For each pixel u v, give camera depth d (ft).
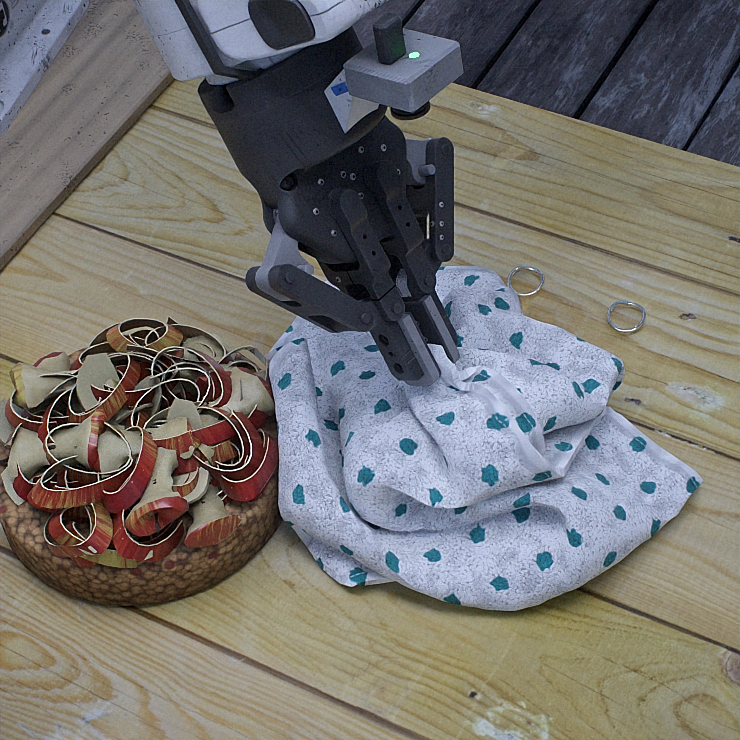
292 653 2.670
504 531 2.670
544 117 3.443
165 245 3.284
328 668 2.648
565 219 3.249
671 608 2.672
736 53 7.994
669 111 7.765
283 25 2.260
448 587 2.658
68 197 3.394
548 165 3.350
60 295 3.218
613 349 3.028
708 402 2.934
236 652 2.679
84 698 2.645
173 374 2.859
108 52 3.630
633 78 7.933
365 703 2.603
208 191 3.375
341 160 2.522
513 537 2.661
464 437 2.615
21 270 3.270
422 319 2.650
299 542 2.807
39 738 2.605
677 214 3.235
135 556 2.638
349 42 2.432
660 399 2.946
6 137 3.474
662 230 3.211
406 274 2.639
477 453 2.601
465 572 2.661
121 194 3.388
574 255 3.185
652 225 3.221
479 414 2.625
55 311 3.192
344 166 2.526
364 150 2.551
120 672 2.671
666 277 3.132
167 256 3.264
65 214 3.362
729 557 2.725
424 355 2.629
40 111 3.520
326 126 2.409
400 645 2.665
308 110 2.396
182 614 2.733
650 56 8.026
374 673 2.636
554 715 2.565
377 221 2.567
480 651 2.647
